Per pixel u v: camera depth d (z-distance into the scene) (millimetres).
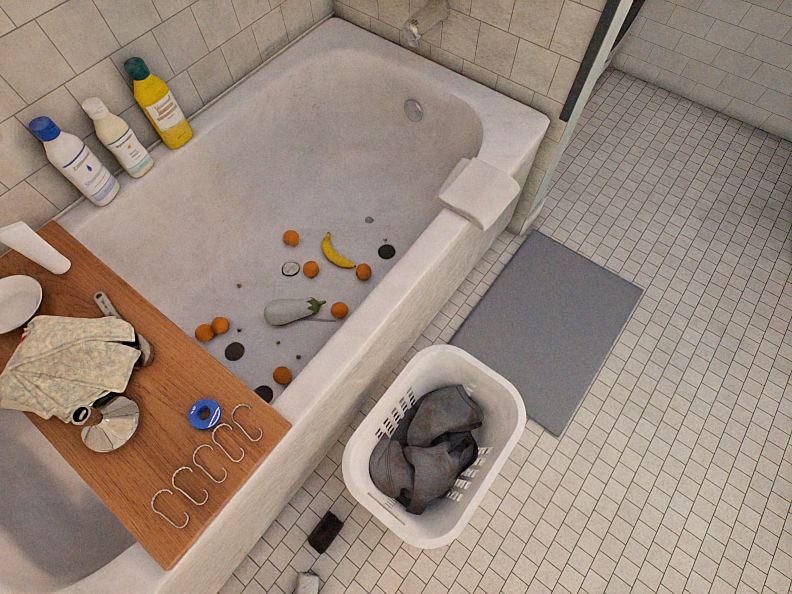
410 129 1285
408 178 1391
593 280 1417
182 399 750
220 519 689
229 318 1249
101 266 873
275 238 1367
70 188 941
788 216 1530
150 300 1186
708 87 1726
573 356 1302
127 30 860
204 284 1285
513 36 983
